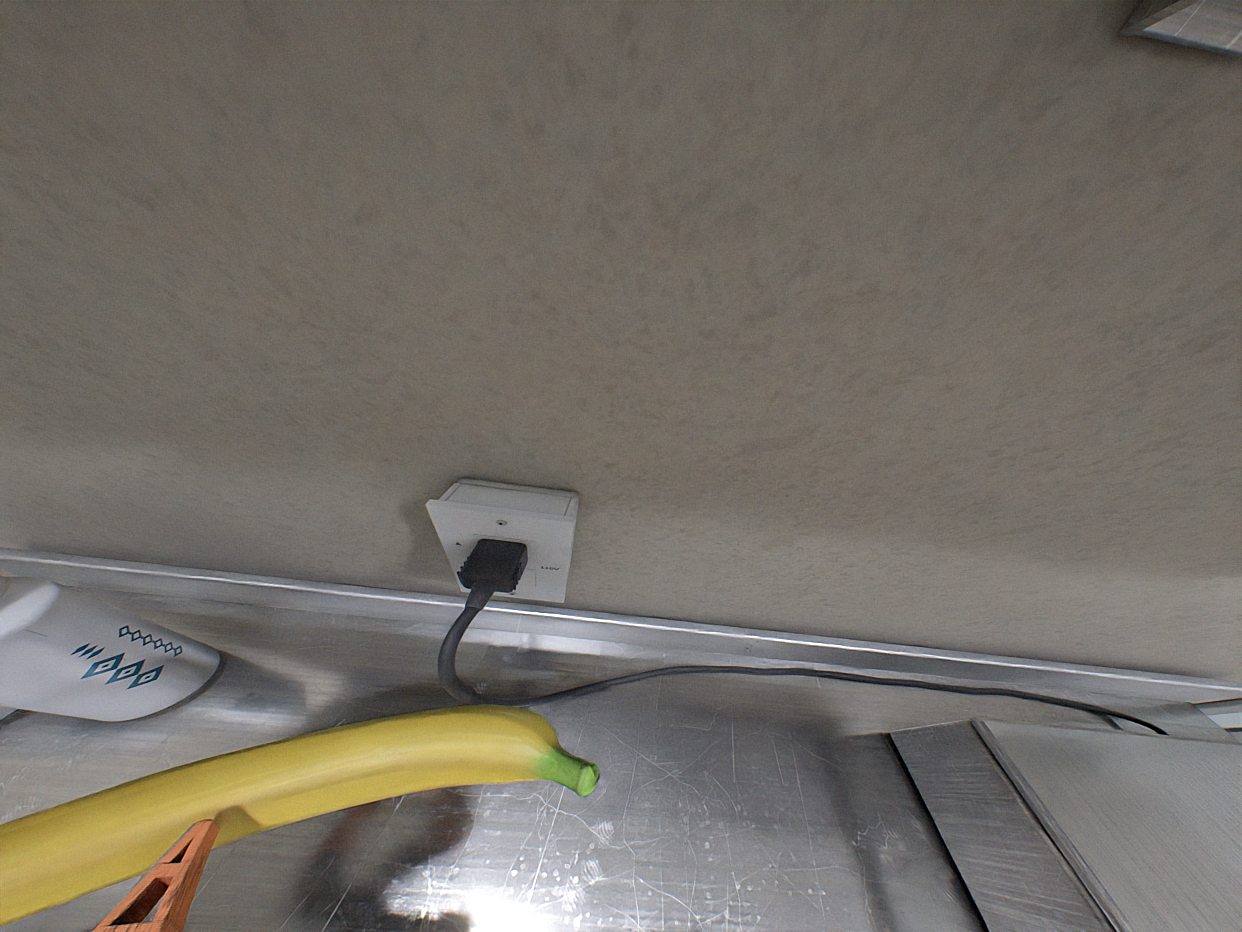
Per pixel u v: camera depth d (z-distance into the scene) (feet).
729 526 0.729
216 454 0.654
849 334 0.418
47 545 0.999
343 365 0.492
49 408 0.590
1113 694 1.261
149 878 0.304
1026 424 0.498
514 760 0.460
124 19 0.271
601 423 0.543
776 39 0.260
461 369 0.486
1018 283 0.368
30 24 0.276
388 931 0.621
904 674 1.210
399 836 0.720
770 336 0.426
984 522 0.669
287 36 0.272
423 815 0.750
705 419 0.525
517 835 0.745
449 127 0.305
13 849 0.303
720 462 0.591
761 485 0.628
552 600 0.828
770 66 0.269
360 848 0.698
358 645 1.033
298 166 0.331
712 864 0.749
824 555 0.791
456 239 0.369
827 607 0.998
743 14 0.252
